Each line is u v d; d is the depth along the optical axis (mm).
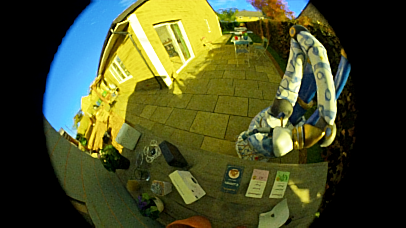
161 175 384
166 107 2135
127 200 245
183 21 2460
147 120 2077
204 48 4521
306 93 238
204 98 1931
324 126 64
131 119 2384
